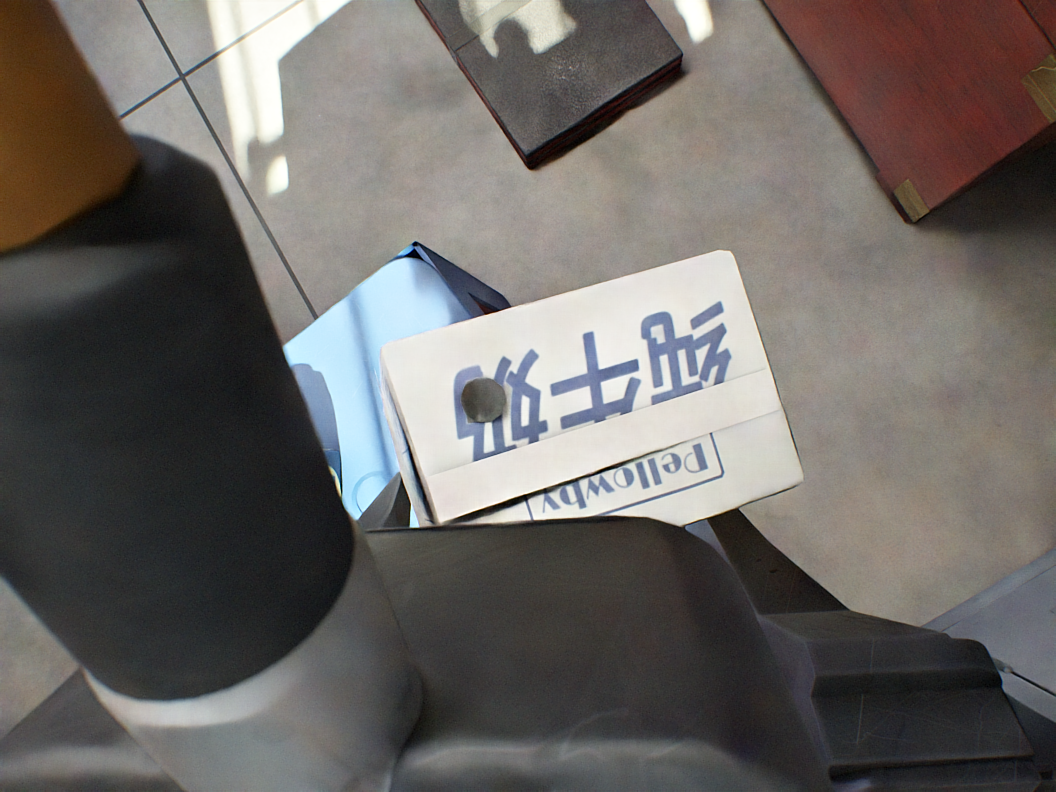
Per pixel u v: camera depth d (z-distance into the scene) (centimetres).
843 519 99.4
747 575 14.4
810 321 101.4
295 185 109.9
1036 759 74.0
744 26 104.6
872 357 100.3
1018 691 71.0
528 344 11.6
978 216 99.9
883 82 87.0
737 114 104.0
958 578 97.5
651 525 5.2
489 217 106.7
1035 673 72.1
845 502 99.5
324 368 54.3
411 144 108.5
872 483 99.3
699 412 11.9
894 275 100.6
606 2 101.8
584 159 105.8
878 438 99.6
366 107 109.6
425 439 11.3
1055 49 62.6
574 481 11.6
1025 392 98.0
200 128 112.0
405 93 109.1
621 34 101.3
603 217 105.1
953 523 97.9
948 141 82.1
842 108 98.3
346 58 110.3
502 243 106.3
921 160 88.7
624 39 101.2
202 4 113.3
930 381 99.3
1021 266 99.0
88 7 115.3
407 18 109.8
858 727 10.8
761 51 104.2
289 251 109.4
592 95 101.2
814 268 101.7
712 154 104.0
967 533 97.7
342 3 110.9
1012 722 10.6
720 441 12.0
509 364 11.5
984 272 99.4
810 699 11.3
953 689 11.1
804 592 13.8
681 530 5.3
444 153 107.9
